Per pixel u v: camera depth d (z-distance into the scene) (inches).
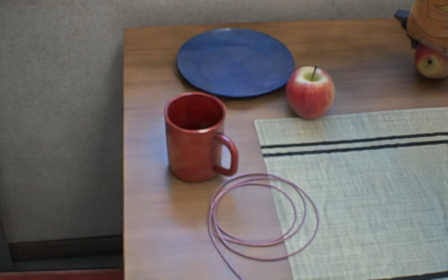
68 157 49.35
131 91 34.06
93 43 41.50
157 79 35.06
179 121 28.92
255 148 30.69
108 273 36.78
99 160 50.15
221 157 28.56
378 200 28.11
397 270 24.97
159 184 28.42
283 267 24.95
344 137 31.60
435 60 34.35
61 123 46.49
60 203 53.48
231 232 26.32
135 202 27.46
